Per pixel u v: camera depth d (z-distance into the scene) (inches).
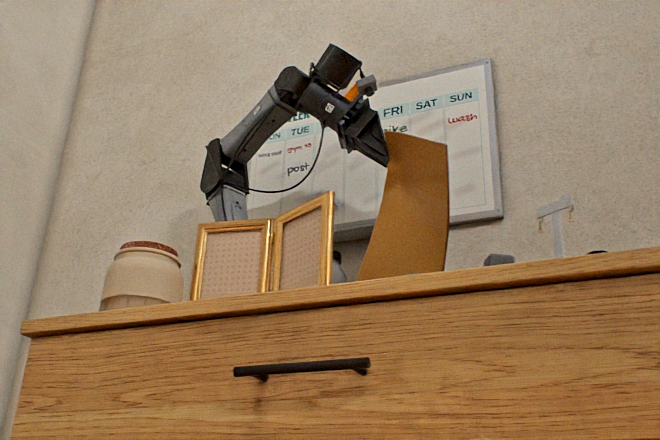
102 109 75.99
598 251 38.65
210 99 69.89
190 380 36.14
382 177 57.45
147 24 78.74
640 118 51.11
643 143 50.27
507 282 31.08
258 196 61.88
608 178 50.28
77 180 73.04
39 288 68.96
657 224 47.63
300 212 42.30
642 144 50.27
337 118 49.61
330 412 32.39
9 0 71.86
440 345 31.55
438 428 30.13
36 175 71.89
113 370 38.40
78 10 81.44
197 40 74.23
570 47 55.80
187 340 37.22
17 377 65.46
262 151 63.77
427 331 32.06
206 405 35.17
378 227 50.40
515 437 28.74
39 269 70.03
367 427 31.40
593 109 52.88
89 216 70.18
